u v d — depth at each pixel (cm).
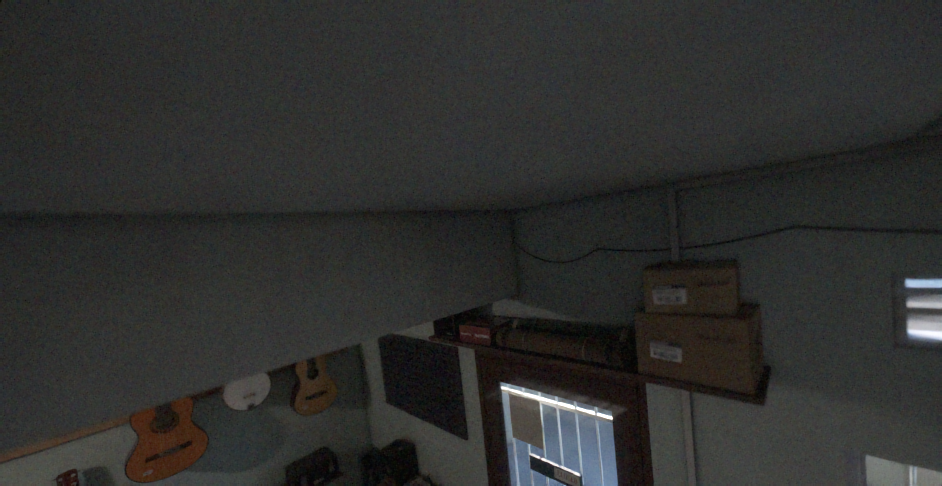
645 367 111.3
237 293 88.1
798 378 104.9
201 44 20.6
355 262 111.5
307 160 46.8
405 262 125.3
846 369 98.0
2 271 63.8
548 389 168.8
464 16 20.2
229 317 86.8
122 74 23.1
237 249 88.5
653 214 126.8
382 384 280.4
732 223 111.0
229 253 87.2
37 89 24.1
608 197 137.4
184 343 80.6
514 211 169.9
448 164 58.1
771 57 30.2
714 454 122.6
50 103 26.1
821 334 100.4
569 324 147.0
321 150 43.0
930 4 24.4
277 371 253.0
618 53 26.4
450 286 140.6
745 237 108.5
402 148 45.9
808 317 101.7
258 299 91.4
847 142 78.1
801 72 34.4
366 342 290.3
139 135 33.2
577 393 157.9
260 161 45.1
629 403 141.6
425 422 244.7
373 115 33.6
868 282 93.3
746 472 116.9
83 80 23.5
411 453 253.5
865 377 95.8
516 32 22.3
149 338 76.6
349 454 291.8
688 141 58.9
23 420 64.9
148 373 76.3
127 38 19.7
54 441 181.1
